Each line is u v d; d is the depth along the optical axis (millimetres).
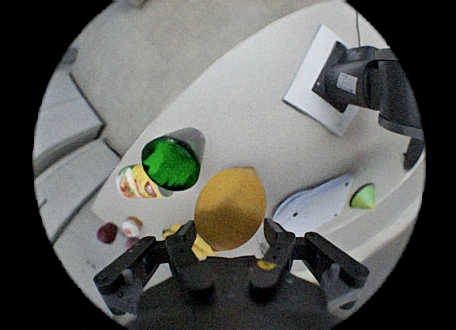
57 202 531
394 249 192
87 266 565
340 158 254
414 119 55
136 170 223
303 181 286
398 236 206
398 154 237
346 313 163
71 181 702
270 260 58
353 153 246
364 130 219
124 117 1107
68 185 667
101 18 578
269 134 237
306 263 78
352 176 255
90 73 863
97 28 631
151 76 939
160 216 367
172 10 676
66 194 625
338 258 53
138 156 268
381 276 171
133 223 357
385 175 273
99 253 718
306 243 82
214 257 71
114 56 821
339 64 141
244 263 64
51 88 532
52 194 512
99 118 1061
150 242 80
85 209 804
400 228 215
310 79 174
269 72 187
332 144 240
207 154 261
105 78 912
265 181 289
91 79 896
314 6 121
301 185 292
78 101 834
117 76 916
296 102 194
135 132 1183
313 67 165
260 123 228
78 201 692
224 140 245
